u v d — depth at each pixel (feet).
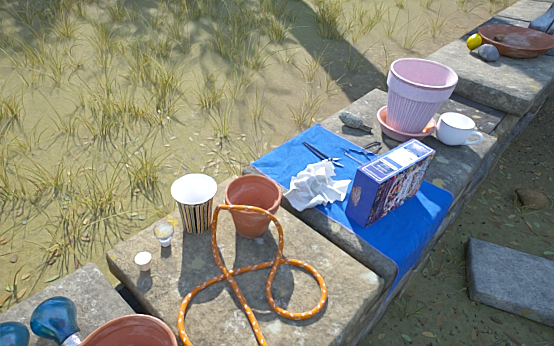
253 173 3.118
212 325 2.094
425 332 4.640
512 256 5.371
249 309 2.146
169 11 11.874
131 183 6.250
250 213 2.305
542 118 8.995
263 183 2.609
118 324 1.693
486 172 5.450
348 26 12.956
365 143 3.582
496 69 5.160
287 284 2.323
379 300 3.054
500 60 5.417
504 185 6.965
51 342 1.979
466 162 3.455
